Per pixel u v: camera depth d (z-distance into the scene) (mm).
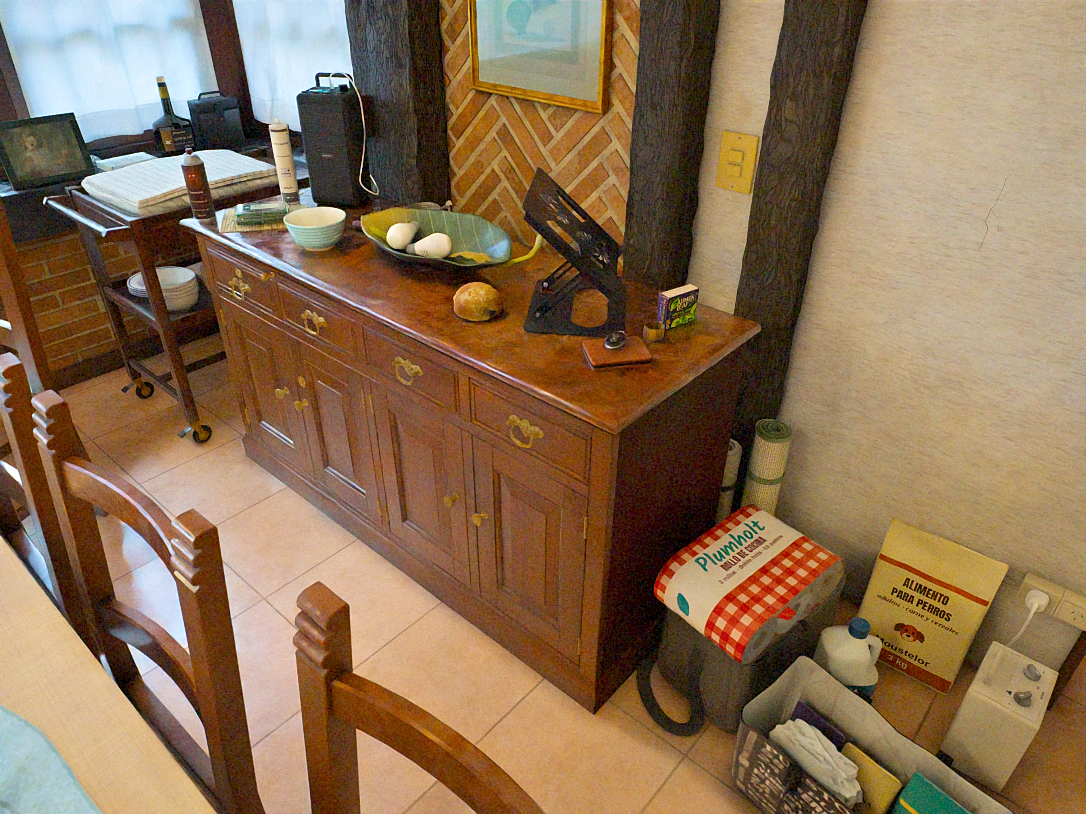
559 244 1400
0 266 1808
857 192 1533
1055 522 1542
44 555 1264
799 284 1642
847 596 1972
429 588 1982
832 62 1393
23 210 2411
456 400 1561
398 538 2012
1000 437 1545
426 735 697
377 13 2039
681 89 1573
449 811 1506
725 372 1564
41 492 1186
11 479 1412
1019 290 1412
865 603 1766
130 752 787
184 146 2730
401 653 1827
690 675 1625
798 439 1873
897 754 1447
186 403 2425
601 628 1568
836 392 1750
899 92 1408
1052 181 1308
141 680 1253
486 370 1410
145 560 2080
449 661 1808
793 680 1588
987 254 1422
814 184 1514
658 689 1749
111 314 2550
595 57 1779
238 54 2922
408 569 2020
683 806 1519
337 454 2054
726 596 1461
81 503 1080
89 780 764
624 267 1865
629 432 1332
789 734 1416
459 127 2186
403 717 710
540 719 1680
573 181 1992
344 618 723
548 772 1577
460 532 1777
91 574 1132
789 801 1397
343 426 1960
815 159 1489
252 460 2463
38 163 2429
